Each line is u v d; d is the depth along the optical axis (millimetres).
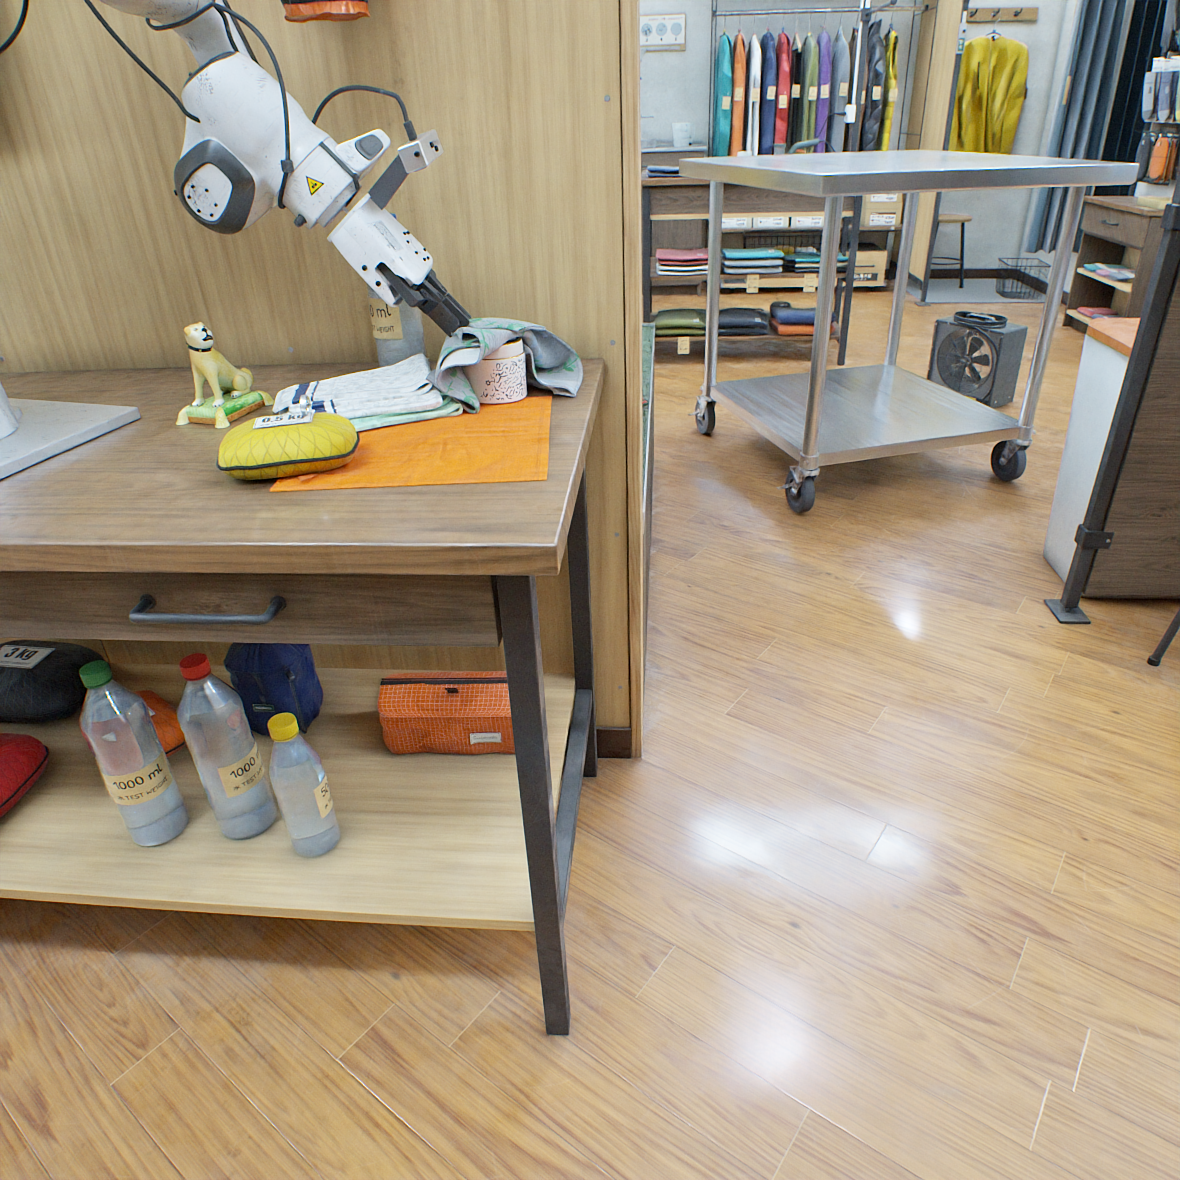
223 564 698
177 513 744
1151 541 1771
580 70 982
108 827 1118
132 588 760
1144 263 3567
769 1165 922
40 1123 979
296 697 1228
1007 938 1165
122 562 705
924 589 2012
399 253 896
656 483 2635
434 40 977
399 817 1121
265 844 1085
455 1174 925
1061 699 1626
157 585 756
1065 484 1994
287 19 905
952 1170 907
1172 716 1566
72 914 1254
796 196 3411
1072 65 4118
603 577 1342
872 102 4593
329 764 1218
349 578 735
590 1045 1055
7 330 1205
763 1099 987
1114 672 1695
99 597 769
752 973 1136
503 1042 1062
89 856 1073
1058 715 1584
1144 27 3837
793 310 3712
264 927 1227
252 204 882
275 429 789
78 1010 1112
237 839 1094
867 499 2477
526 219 1074
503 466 810
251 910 1002
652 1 4848
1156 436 1653
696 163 2474
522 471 797
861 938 1177
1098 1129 934
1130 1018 1050
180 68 1011
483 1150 947
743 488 2577
